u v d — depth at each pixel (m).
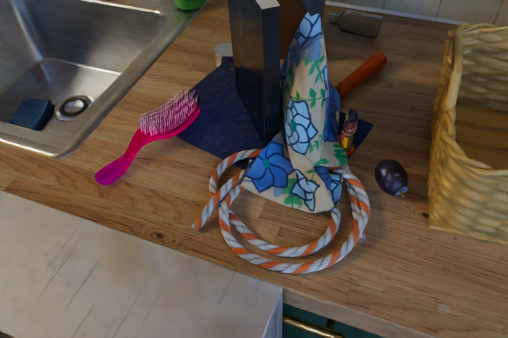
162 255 0.457
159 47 0.771
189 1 0.839
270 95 0.520
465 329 0.429
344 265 0.480
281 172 0.551
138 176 0.575
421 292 0.456
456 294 0.454
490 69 0.599
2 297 0.430
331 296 0.456
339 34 0.790
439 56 0.736
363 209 0.507
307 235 0.507
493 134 0.600
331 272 0.475
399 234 0.504
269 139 0.575
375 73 0.698
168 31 0.809
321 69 0.480
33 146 0.613
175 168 0.583
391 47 0.758
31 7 0.970
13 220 0.492
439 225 0.504
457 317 0.438
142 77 0.720
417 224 0.513
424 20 0.814
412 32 0.788
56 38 1.012
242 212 0.532
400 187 0.517
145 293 0.429
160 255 0.457
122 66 0.997
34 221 0.491
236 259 0.489
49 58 1.057
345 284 0.465
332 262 0.473
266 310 0.414
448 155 0.436
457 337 0.424
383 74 0.707
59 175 0.580
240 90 0.650
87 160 0.597
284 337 0.711
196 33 0.806
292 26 0.681
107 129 0.638
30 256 0.460
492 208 0.440
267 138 0.572
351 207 0.532
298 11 0.658
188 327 0.405
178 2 0.846
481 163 0.403
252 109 0.603
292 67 0.506
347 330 0.602
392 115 0.641
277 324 0.468
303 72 0.482
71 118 0.912
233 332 0.401
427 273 0.471
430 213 0.516
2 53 0.963
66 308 0.421
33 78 1.012
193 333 0.401
